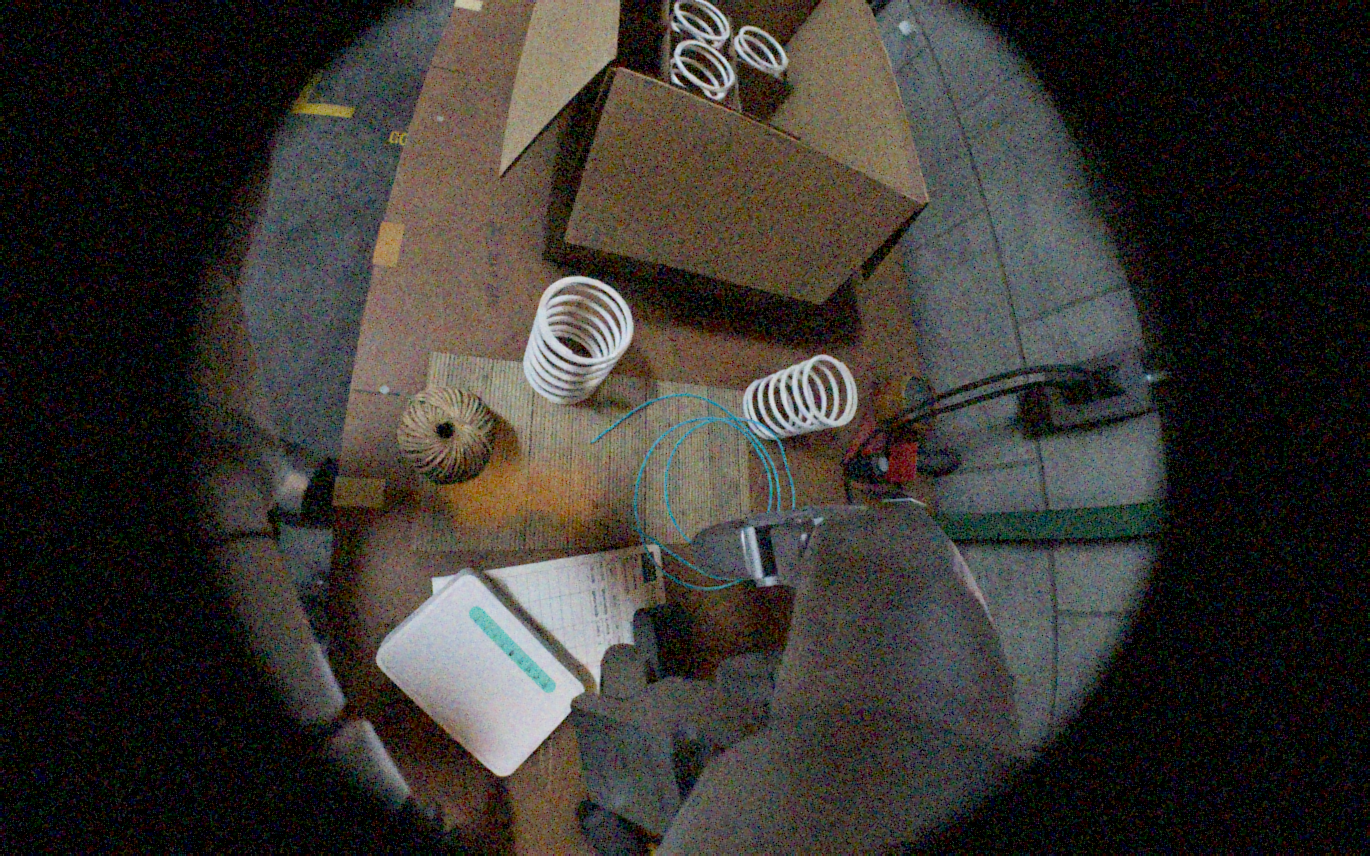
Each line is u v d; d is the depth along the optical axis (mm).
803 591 87
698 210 357
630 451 460
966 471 651
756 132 302
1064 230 533
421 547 358
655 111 279
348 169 1152
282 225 1045
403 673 305
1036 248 571
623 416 465
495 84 480
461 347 410
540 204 476
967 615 66
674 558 461
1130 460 449
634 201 341
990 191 636
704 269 418
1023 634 540
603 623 415
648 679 122
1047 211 554
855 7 456
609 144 296
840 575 84
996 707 53
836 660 66
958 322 682
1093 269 499
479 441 342
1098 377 410
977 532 561
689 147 306
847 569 84
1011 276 605
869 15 437
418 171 422
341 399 1050
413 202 414
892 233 404
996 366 621
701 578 470
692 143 304
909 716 52
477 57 477
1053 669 493
